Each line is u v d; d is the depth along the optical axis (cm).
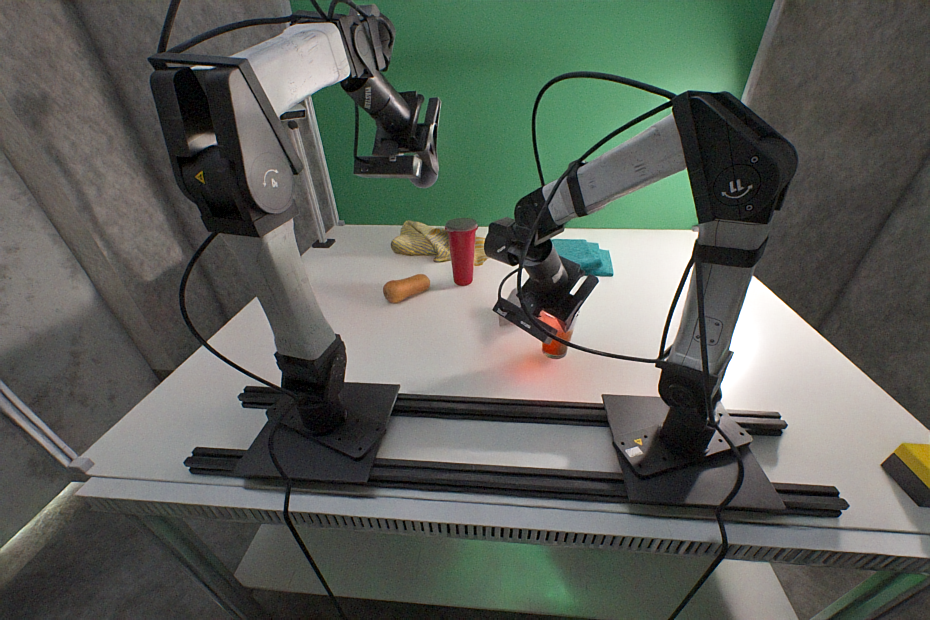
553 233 57.0
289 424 59.2
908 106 124.8
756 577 93.6
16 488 127.1
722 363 47.0
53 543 125.0
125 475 57.4
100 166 137.3
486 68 114.4
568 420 63.6
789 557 49.6
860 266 156.2
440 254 116.6
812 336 84.0
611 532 49.8
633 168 42.2
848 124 129.1
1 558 122.0
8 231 122.6
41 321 132.2
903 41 115.6
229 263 182.0
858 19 113.6
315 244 128.1
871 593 66.9
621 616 87.4
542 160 128.2
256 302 99.3
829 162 136.2
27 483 130.0
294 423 59.4
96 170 136.1
